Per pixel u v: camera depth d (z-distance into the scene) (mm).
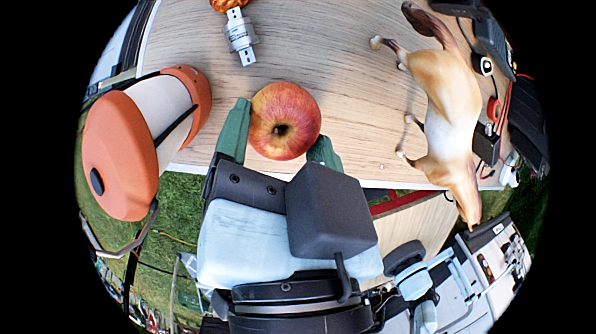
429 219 481
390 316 1846
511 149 352
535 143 158
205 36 141
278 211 83
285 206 87
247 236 66
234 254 58
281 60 175
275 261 66
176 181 1012
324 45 173
